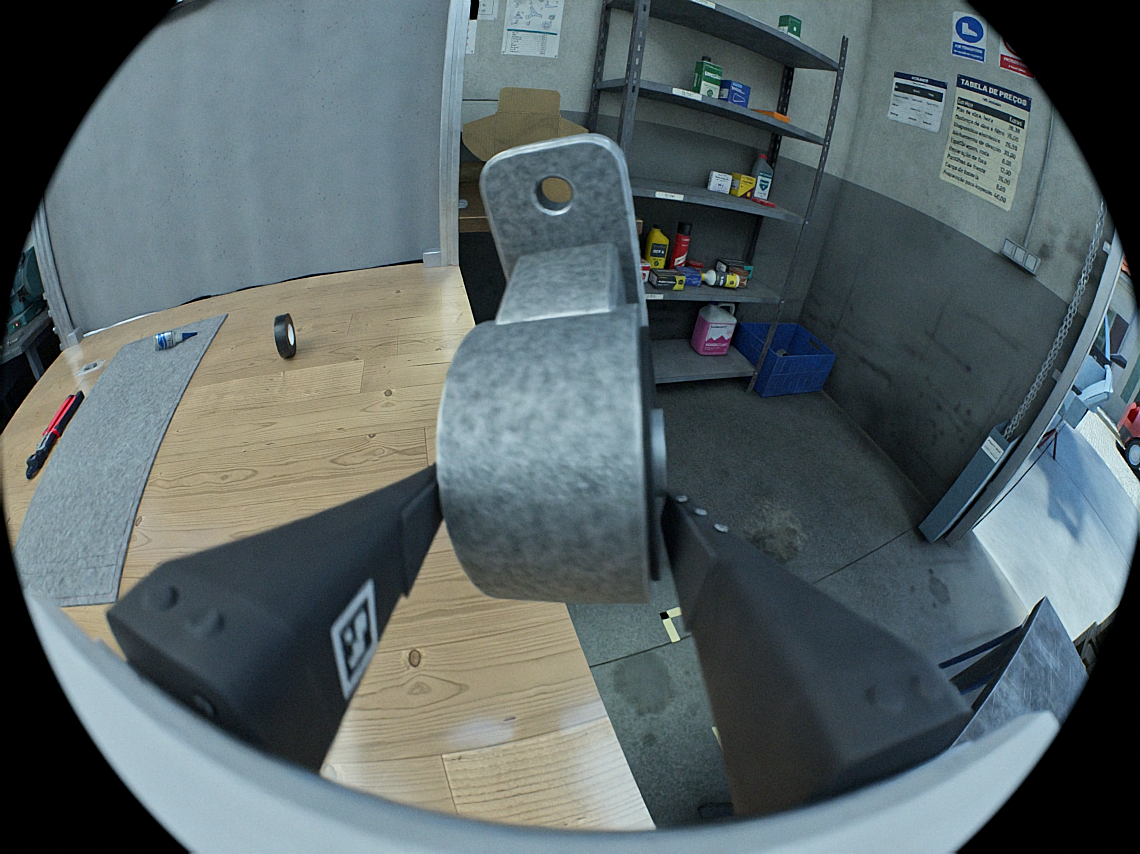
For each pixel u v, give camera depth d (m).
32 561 0.176
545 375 0.086
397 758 0.211
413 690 0.254
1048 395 0.922
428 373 0.559
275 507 0.356
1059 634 0.257
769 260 2.031
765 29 0.936
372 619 0.058
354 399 0.500
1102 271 0.547
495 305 1.784
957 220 1.203
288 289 0.762
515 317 0.104
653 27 1.138
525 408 0.084
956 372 1.389
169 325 0.627
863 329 1.904
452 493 0.086
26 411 0.342
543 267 0.117
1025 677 0.230
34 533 0.202
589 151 0.102
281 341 0.520
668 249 1.841
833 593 1.213
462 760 0.220
